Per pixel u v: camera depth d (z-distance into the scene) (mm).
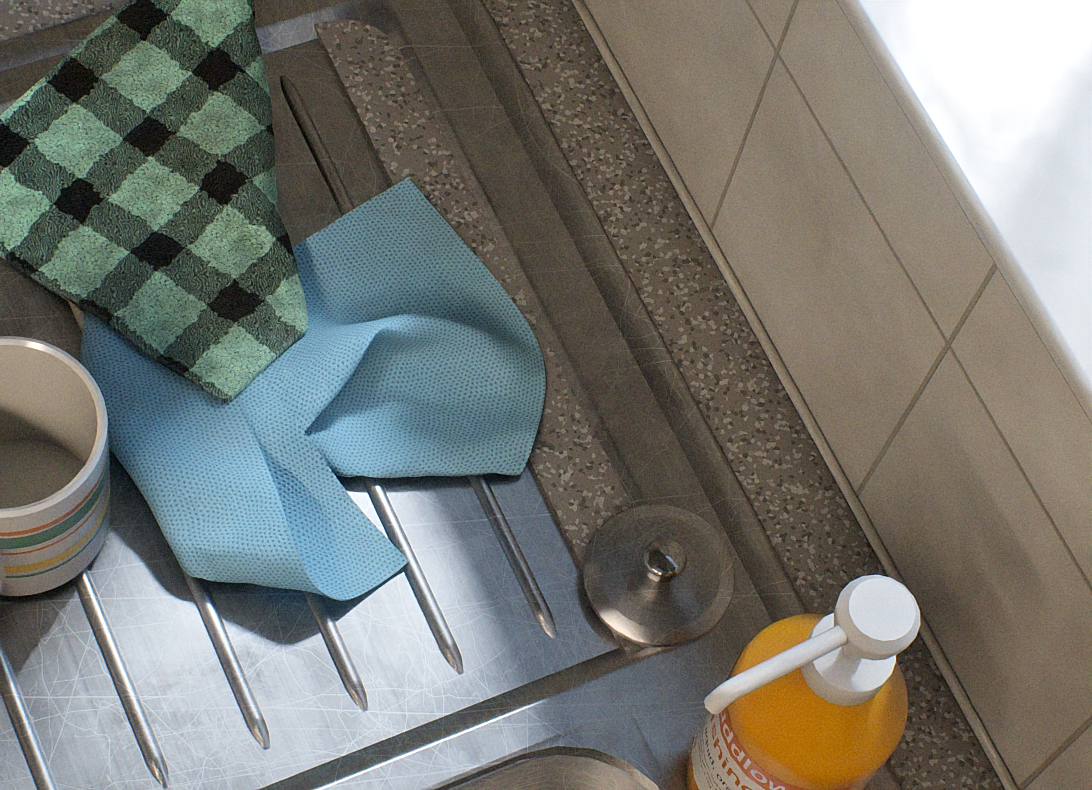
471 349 1076
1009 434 924
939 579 1028
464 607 1039
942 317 944
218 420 1041
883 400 1020
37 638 1008
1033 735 994
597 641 1040
